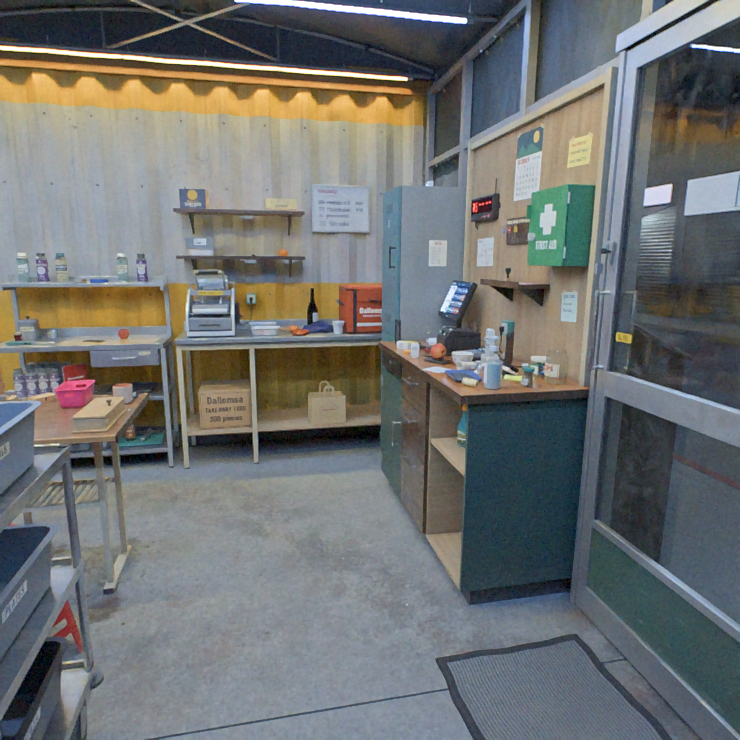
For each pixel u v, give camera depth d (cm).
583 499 208.3
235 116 367.1
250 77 360.2
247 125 370.9
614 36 200.1
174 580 233.2
